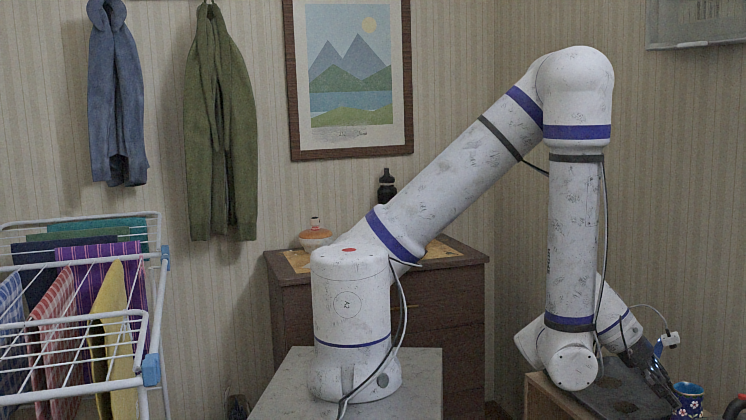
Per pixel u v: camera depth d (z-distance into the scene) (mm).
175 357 2259
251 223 2112
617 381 1679
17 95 1982
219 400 2331
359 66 2268
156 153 2130
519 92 1336
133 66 1926
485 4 2379
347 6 2222
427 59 2349
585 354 1267
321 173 2304
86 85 2035
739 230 1387
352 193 2350
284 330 1973
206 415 2326
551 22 2027
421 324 2083
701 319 1516
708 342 1500
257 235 2273
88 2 1857
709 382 1507
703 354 1519
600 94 1175
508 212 2416
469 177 1350
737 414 1265
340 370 1238
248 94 2018
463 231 2505
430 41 2341
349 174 2335
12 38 1953
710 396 1507
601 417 1487
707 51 1431
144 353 1979
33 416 2152
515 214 2364
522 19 2197
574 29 1912
